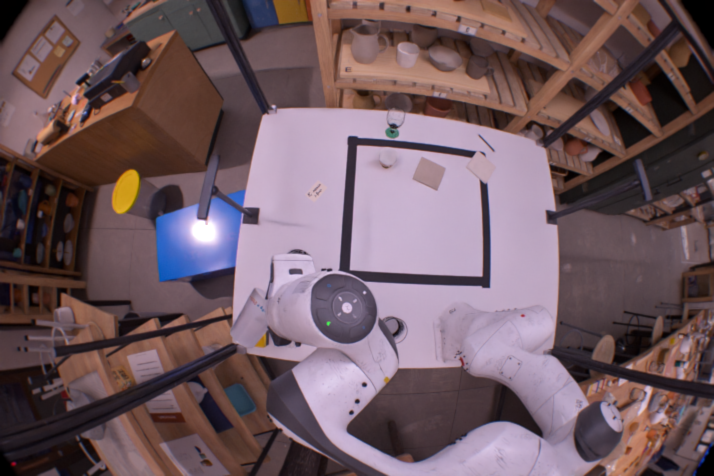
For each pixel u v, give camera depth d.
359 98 1.050
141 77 0.805
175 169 1.594
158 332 0.673
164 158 1.394
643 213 1.542
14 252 0.669
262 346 0.776
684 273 1.496
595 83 0.516
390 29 0.903
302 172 0.909
